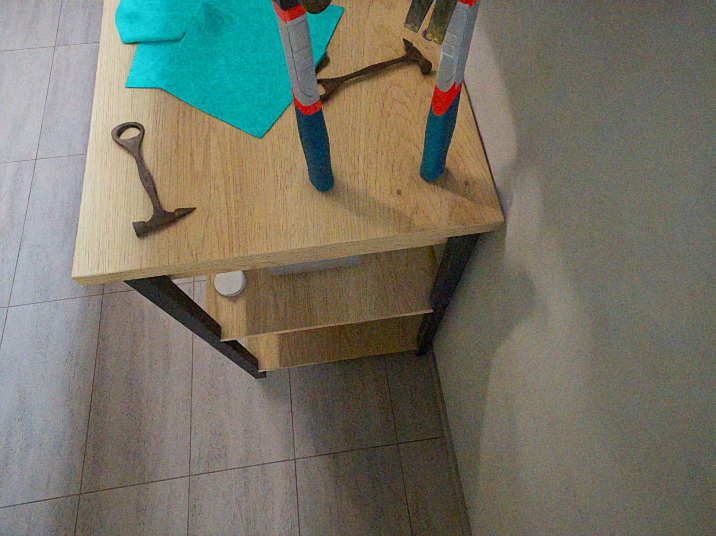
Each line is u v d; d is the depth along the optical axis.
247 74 0.747
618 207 0.380
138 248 0.626
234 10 0.808
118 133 0.701
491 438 0.874
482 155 0.673
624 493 0.434
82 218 0.647
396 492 1.303
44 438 1.392
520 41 0.521
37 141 1.850
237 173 0.672
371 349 1.360
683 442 0.344
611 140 0.378
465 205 0.639
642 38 0.329
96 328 1.526
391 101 0.719
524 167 0.553
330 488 1.312
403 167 0.668
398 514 1.281
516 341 0.662
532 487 0.684
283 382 1.436
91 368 1.473
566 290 0.489
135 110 0.725
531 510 0.704
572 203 0.452
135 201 0.657
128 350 1.493
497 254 0.692
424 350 1.397
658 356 0.356
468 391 1.011
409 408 1.394
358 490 1.308
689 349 0.323
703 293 0.303
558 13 0.435
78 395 1.440
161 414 1.408
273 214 0.642
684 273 0.317
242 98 0.727
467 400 1.033
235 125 0.705
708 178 0.287
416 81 0.735
